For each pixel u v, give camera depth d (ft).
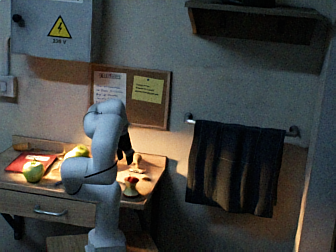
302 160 7.071
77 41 6.818
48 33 6.865
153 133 7.385
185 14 6.885
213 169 7.052
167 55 7.068
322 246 6.624
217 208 7.482
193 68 7.044
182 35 6.962
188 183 7.159
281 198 7.261
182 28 6.939
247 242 7.524
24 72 7.532
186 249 7.739
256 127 6.801
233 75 6.964
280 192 7.242
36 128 7.718
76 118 7.555
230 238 7.559
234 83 6.988
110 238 5.958
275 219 7.355
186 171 7.432
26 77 7.546
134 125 7.350
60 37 6.847
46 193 6.438
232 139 6.847
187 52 7.006
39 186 6.486
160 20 6.969
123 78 7.217
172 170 7.470
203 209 7.528
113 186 5.830
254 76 6.914
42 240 8.182
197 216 7.573
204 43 6.932
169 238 7.748
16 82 7.572
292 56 6.756
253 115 7.046
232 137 6.844
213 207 7.490
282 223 7.350
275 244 7.449
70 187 5.493
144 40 7.078
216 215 7.512
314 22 5.904
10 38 6.987
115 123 5.411
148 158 7.431
